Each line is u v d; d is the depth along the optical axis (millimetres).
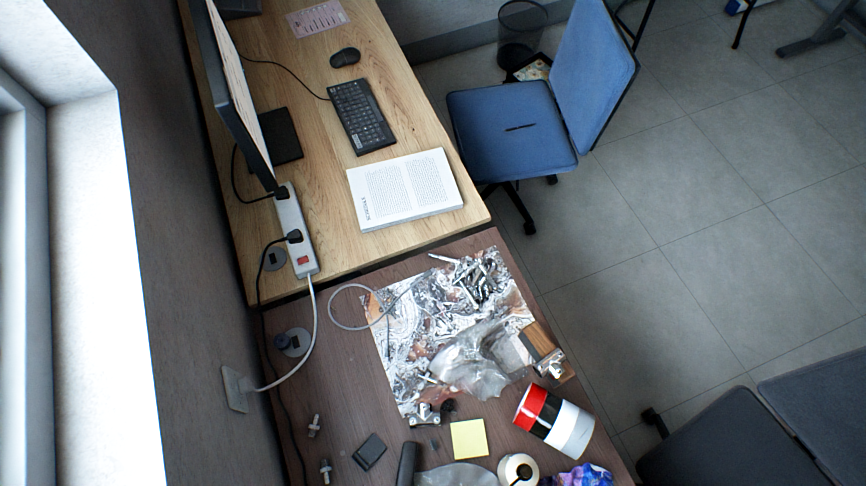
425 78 2563
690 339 1884
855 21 2428
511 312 1180
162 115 1132
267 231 1294
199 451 707
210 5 1199
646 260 2048
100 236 756
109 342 675
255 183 1368
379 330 1160
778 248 2071
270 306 1526
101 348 671
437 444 1041
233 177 1374
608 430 1728
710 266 2033
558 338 1889
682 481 1242
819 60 2612
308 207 1329
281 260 1250
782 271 2020
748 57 2625
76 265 733
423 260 1250
